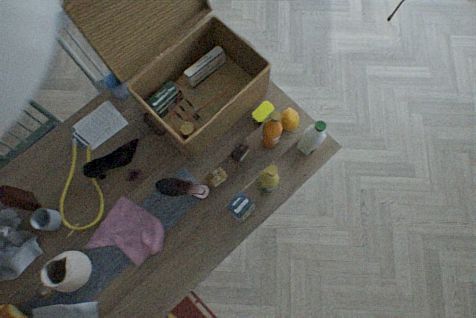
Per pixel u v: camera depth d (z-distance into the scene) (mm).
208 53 1318
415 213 1992
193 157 1282
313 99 2201
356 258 1929
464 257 1920
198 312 1445
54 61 2310
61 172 1316
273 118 1093
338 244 1951
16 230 1259
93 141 1342
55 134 1359
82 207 1278
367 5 2390
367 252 1937
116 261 1221
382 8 2381
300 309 1862
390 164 2074
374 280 1895
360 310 1855
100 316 1174
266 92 1379
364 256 1931
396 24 2344
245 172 1304
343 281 1897
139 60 1190
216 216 1260
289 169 1304
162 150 1334
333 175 2062
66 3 884
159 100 1283
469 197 2012
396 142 2112
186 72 1297
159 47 1201
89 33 999
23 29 339
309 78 2242
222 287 1899
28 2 347
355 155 2094
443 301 1860
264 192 1249
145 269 1213
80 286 1129
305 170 1302
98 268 1215
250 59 1278
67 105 2219
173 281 1201
